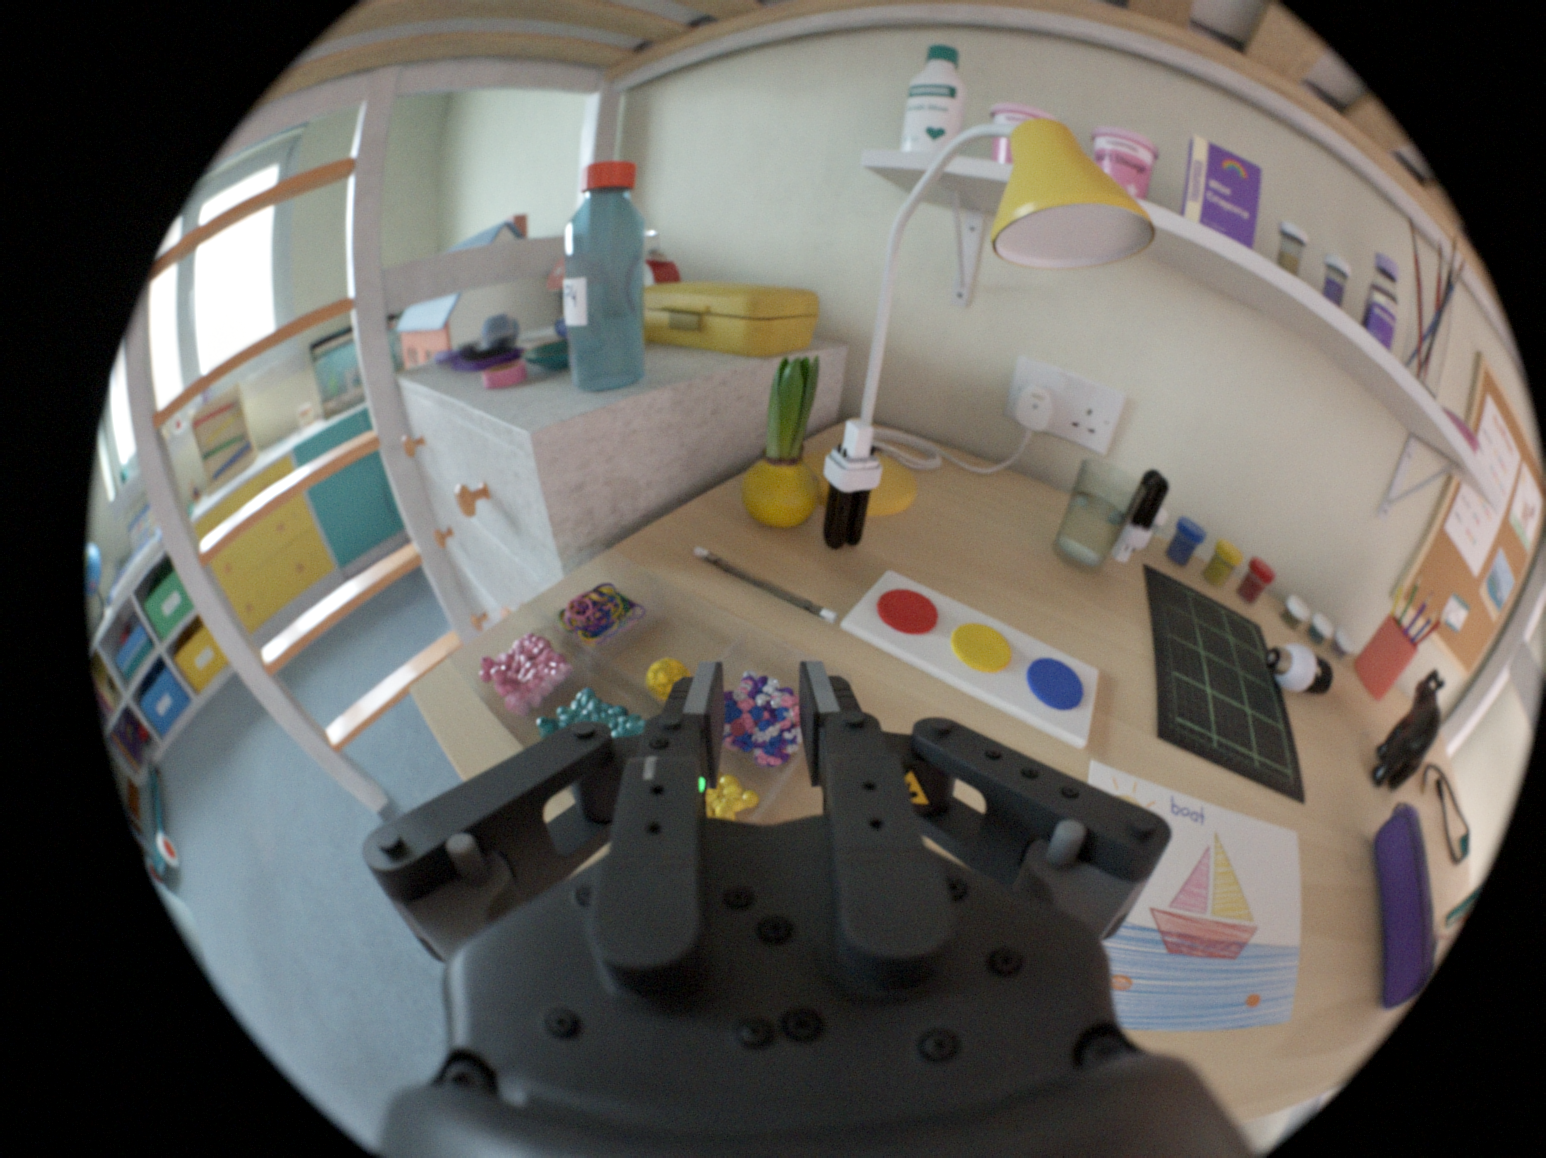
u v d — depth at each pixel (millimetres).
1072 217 162
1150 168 211
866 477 304
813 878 52
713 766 101
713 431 412
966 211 418
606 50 319
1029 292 440
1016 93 286
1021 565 365
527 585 400
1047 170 145
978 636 275
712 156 512
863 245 508
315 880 365
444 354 441
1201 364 363
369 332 369
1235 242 185
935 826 85
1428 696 127
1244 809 177
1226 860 152
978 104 319
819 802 192
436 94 537
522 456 270
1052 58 227
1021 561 370
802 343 490
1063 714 233
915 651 264
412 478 549
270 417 709
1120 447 475
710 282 493
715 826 62
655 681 206
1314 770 189
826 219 508
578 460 290
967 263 455
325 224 536
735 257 605
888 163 305
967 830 83
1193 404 393
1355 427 249
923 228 457
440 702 192
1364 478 262
